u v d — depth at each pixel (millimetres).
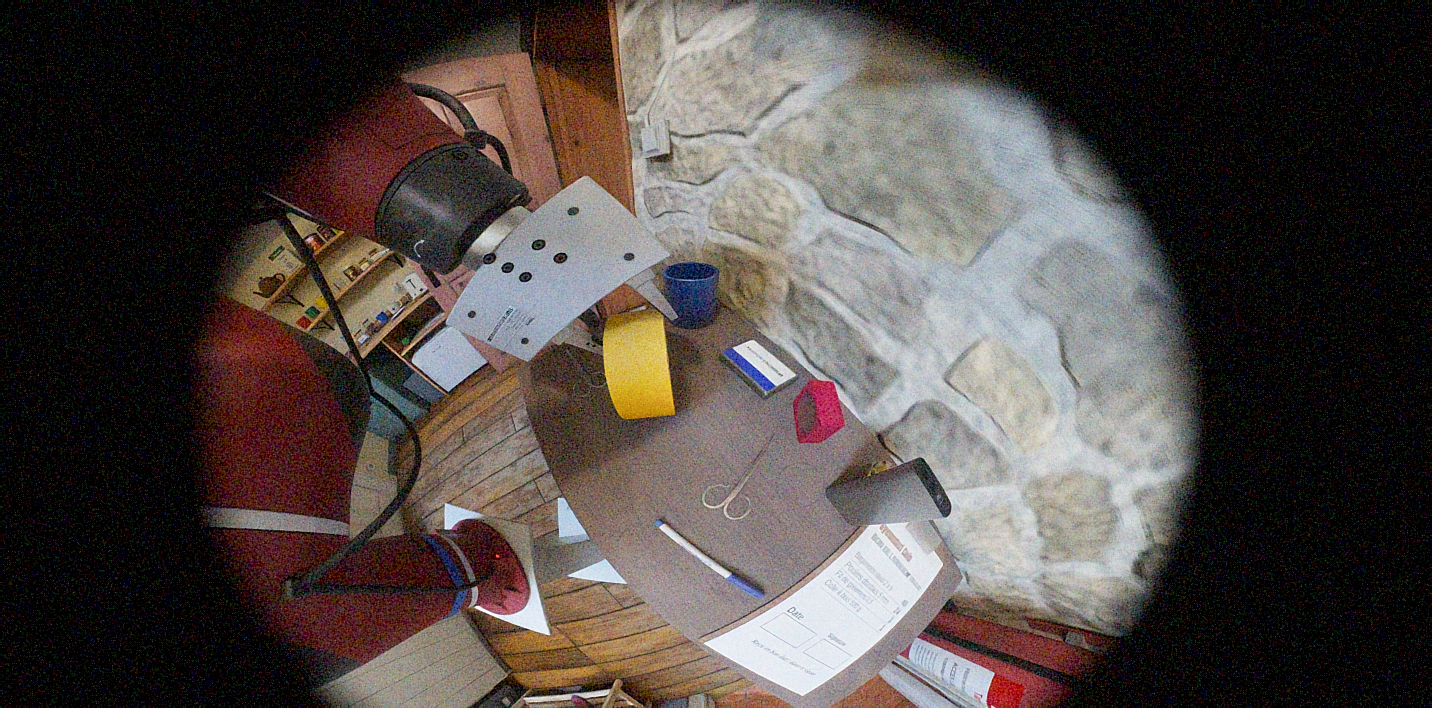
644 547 209
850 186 84
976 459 127
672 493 240
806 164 88
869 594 154
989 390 98
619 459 258
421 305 790
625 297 1457
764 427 277
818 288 224
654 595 179
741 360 306
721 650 131
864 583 165
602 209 76
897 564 170
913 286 124
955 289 88
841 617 142
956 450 153
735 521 225
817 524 218
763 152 99
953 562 146
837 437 270
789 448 264
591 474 248
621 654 502
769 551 206
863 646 103
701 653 529
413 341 728
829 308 232
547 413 286
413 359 782
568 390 303
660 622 640
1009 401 79
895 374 206
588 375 315
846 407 291
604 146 363
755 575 192
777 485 243
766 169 122
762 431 275
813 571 186
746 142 94
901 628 106
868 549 190
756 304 333
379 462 687
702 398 296
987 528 107
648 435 272
